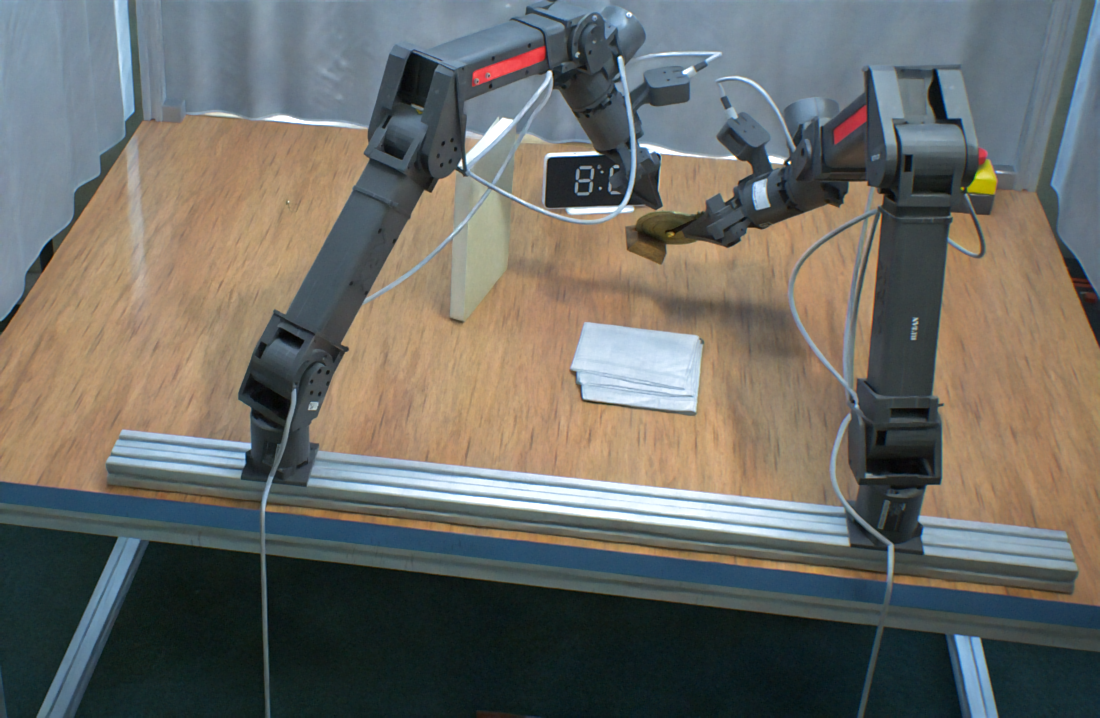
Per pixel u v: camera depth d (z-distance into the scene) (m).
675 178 2.335
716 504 1.658
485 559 1.679
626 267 2.117
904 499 1.561
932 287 1.516
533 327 1.990
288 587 2.753
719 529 1.616
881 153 1.493
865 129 1.536
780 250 2.159
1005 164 2.352
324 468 1.696
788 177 1.828
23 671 2.578
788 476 1.740
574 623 2.684
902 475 1.561
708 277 2.097
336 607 2.712
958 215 2.247
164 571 2.785
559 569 1.670
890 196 1.540
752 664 2.606
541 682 2.568
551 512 1.638
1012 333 1.988
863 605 1.629
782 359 1.934
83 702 2.522
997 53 2.275
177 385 1.876
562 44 1.758
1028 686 2.570
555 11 1.784
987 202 2.237
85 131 2.273
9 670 2.579
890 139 1.483
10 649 2.620
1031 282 2.094
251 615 2.693
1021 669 2.602
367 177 1.657
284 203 2.259
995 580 1.590
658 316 2.014
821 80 2.312
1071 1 2.171
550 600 2.731
